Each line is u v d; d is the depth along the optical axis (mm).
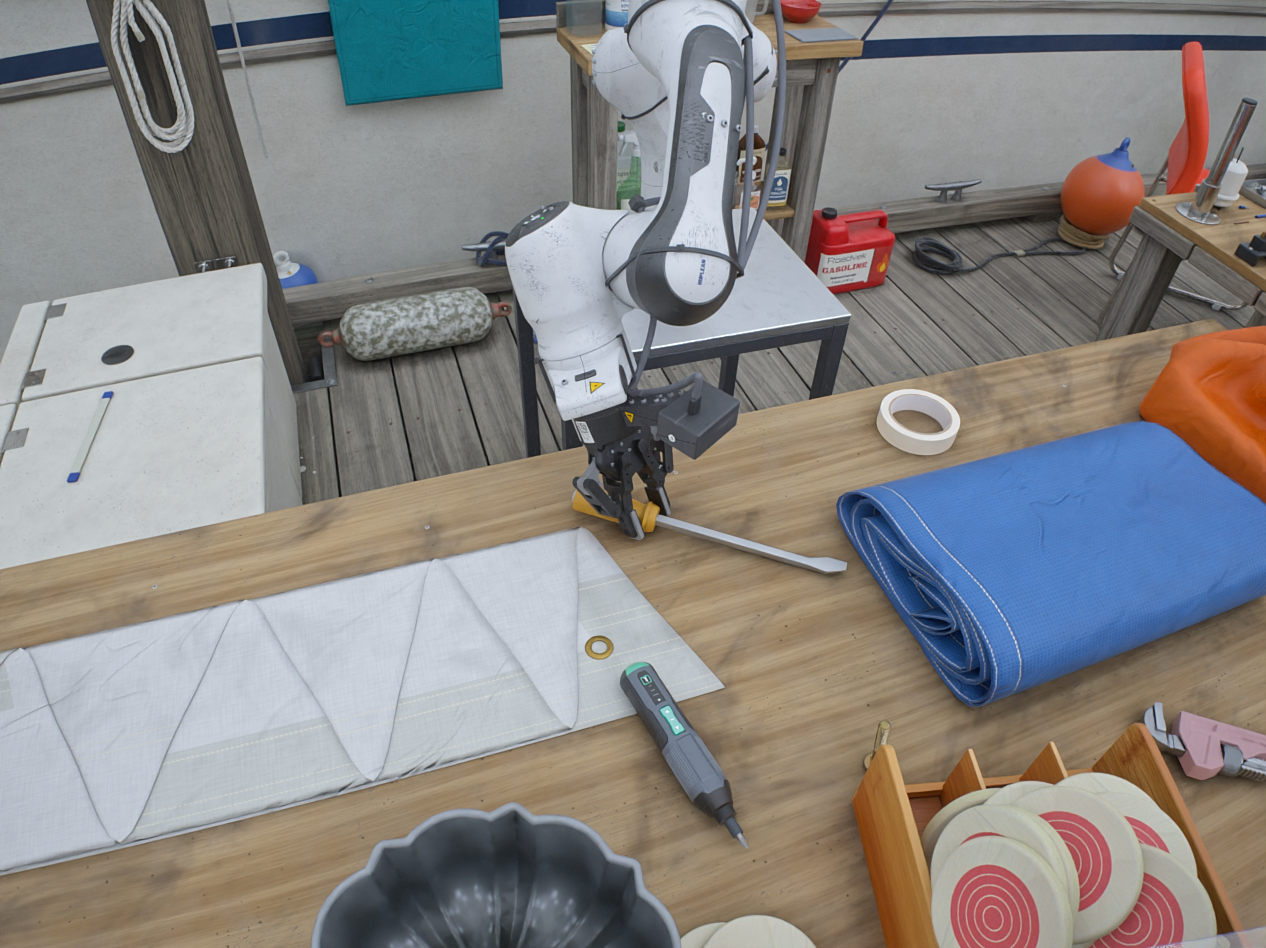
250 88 2261
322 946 528
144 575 865
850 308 2699
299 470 2066
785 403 2336
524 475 992
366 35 2263
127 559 880
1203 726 744
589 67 1933
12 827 650
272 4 2193
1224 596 793
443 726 749
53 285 2497
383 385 2350
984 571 776
